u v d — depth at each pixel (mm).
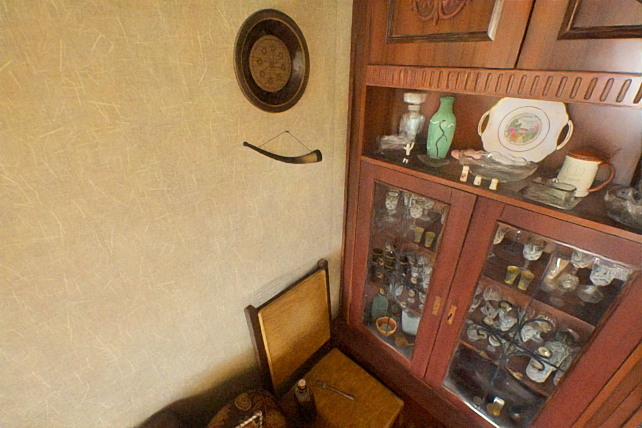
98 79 636
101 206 725
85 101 634
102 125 669
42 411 802
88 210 709
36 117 591
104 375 889
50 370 779
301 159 1091
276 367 1250
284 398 1343
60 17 565
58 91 600
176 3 683
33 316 709
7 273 647
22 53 548
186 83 758
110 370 896
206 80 789
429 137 1081
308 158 1108
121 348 895
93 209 716
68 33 580
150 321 930
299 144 1094
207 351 1148
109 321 840
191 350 1090
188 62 744
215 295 1075
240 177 970
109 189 724
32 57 559
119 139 701
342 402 1325
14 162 592
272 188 1081
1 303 658
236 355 1276
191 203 884
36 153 610
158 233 847
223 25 769
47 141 615
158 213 827
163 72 714
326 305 1413
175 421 1011
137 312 889
